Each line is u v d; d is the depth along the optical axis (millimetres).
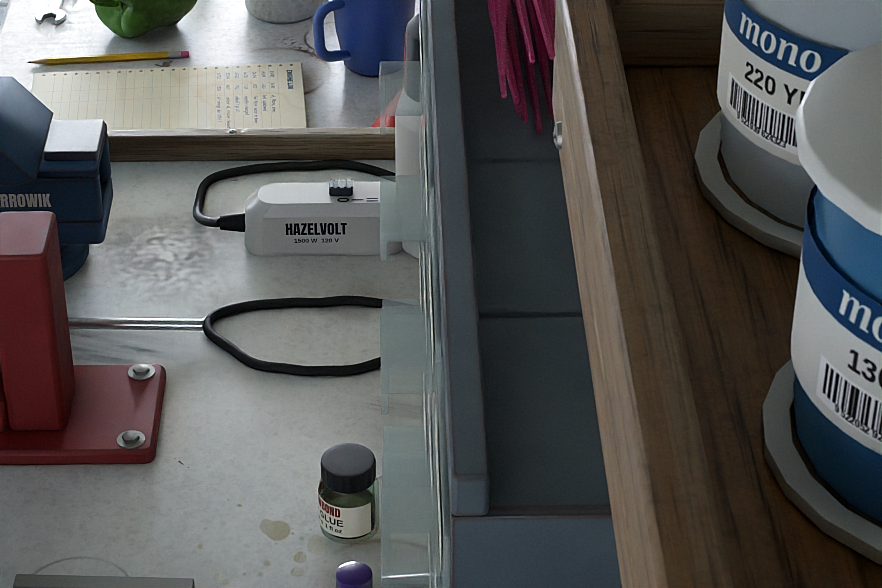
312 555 1304
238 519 1333
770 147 434
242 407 1431
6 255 1309
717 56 506
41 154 1522
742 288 429
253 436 1404
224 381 1455
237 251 1594
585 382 705
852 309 344
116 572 1289
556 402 695
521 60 898
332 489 1291
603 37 478
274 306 1526
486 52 903
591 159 432
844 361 350
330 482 1290
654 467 348
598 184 424
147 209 1643
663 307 387
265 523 1330
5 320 1335
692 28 502
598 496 655
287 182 1679
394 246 1586
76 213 1527
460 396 671
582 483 660
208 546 1311
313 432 1408
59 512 1336
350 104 1993
